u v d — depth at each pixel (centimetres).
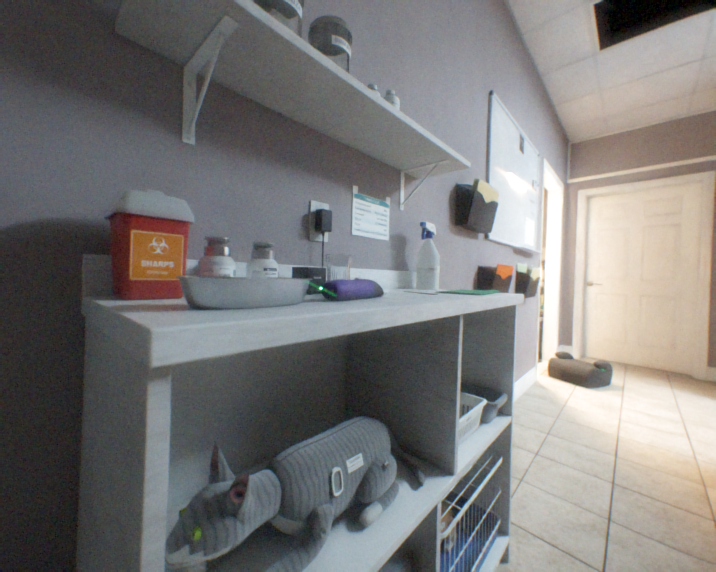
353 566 48.7
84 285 50.3
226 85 66.9
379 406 86.6
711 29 215.1
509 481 103.9
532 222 264.3
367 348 89.9
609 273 373.9
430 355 76.0
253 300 39.1
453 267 154.7
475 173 172.4
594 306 383.9
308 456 53.0
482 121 178.0
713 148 311.7
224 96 67.6
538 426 200.6
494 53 188.7
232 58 58.4
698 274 317.1
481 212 159.5
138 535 25.9
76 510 51.7
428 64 131.4
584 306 391.4
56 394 49.4
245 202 72.0
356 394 92.6
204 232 65.4
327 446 56.5
